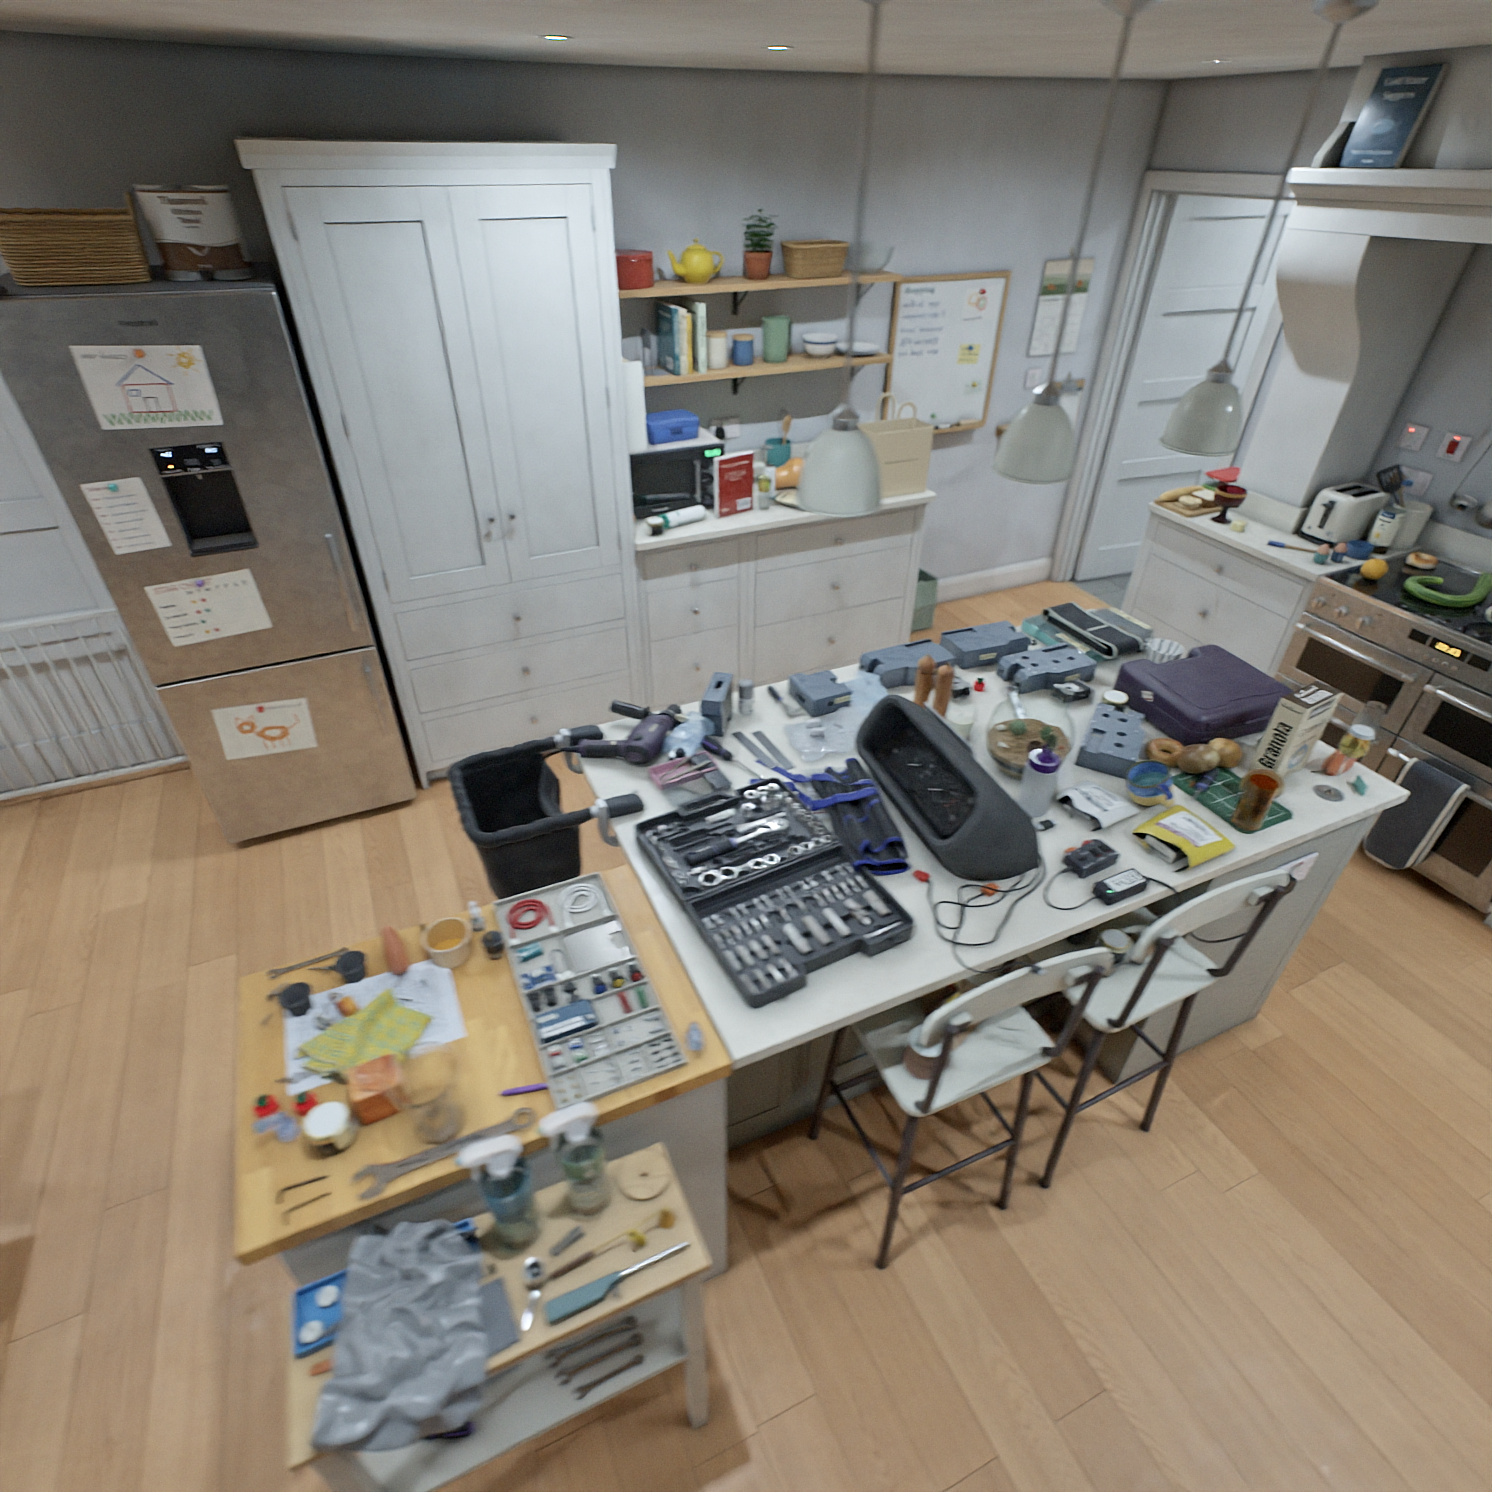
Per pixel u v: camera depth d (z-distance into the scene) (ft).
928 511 15.196
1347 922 9.873
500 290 8.866
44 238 7.466
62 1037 8.544
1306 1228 7.120
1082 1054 8.448
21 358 7.373
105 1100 7.995
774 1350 6.382
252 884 10.274
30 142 8.310
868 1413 6.073
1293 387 10.968
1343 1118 7.913
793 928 5.595
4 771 11.085
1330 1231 7.104
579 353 9.524
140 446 8.037
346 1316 4.147
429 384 9.074
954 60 8.850
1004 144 12.153
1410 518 10.726
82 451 7.882
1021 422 5.504
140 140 8.588
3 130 8.204
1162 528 12.333
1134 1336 6.472
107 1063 8.308
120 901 10.036
